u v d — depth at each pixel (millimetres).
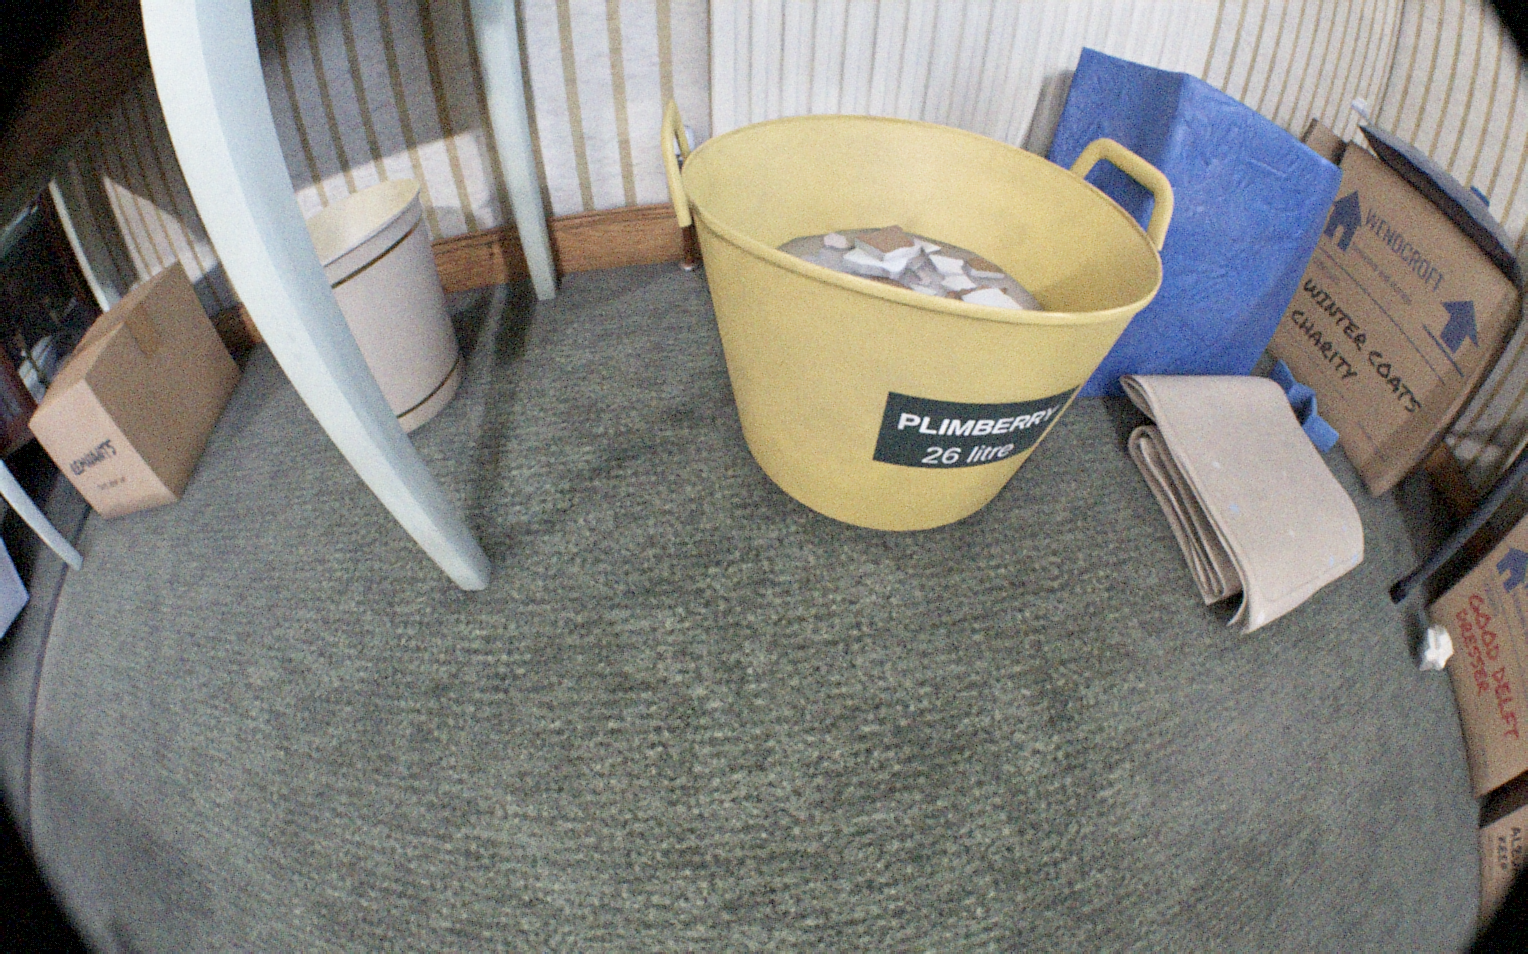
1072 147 535
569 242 740
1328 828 248
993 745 369
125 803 166
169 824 190
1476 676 232
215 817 228
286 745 307
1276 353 747
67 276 300
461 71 502
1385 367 482
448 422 572
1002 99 608
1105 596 453
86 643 263
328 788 295
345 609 409
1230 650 404
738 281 336
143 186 355
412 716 356
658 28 524
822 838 326
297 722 325
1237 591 437
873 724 384
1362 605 414
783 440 445
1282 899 217
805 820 335
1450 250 279
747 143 460
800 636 432
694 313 708
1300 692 359
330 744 321
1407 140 422
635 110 612
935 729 380
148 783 205
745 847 321
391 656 387
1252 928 209
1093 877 287
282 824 256
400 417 535
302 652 371
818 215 569
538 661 404
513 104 496
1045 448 573
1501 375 321
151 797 196
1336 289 562
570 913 274
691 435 568
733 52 537
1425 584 415
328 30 370
